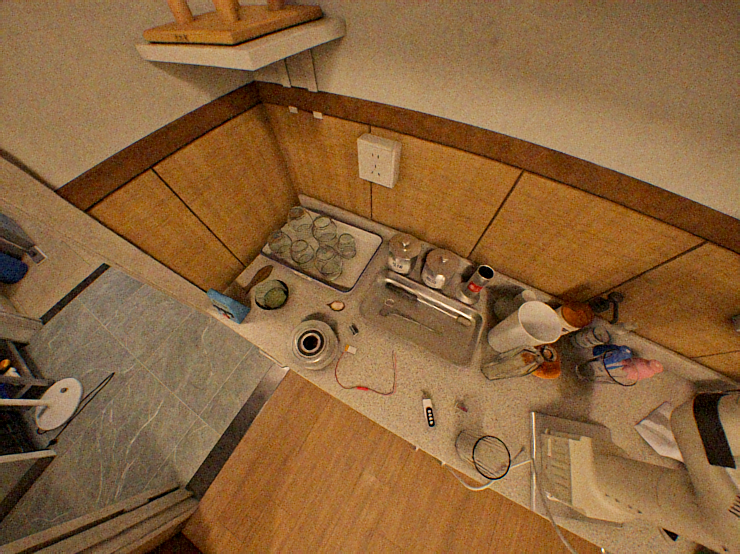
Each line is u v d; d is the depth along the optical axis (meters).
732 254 0.253
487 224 0.441
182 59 0.237
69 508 0.925
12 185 0.216
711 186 0.221
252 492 0.998
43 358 1.290
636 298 0.389
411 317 0.535
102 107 0.259
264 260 0.621
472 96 0.283
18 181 0.219
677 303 0.350
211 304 0.577
